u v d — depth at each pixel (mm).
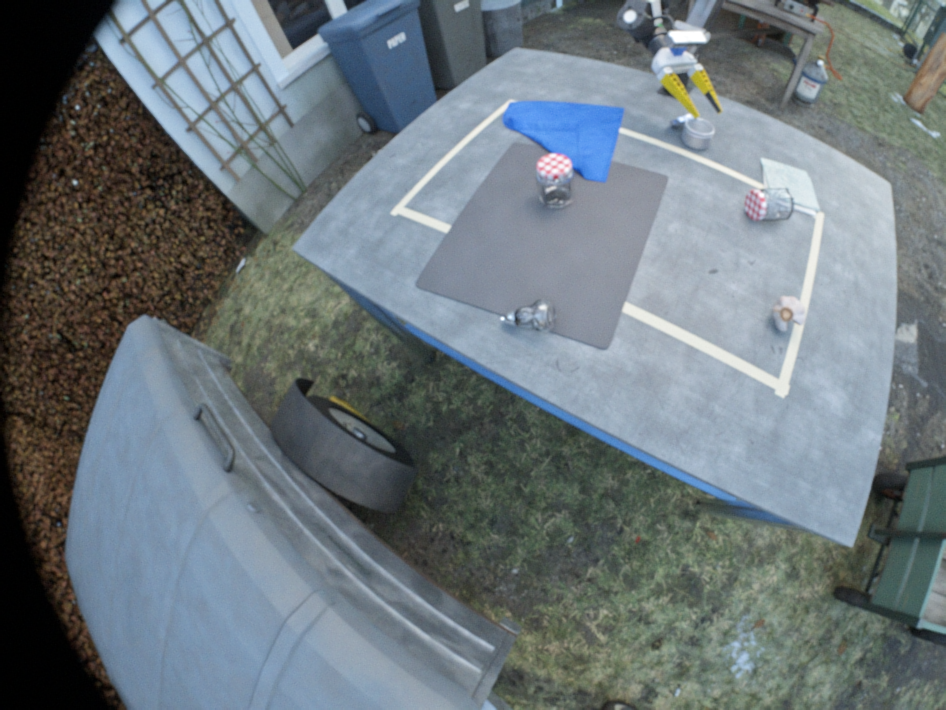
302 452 735
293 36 1163
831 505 443
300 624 310
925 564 616
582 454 1237
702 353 530
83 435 732
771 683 900
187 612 267
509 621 697
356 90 1595
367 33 1163
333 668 289
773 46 2431
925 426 1227
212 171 1128
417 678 328
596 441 1253
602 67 842
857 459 465
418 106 1839
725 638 987
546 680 946
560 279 573
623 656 980
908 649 859
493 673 463
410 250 605
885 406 493
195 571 299
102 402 388
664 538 1130
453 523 1149
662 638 998
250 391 1313
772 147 716
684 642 991
